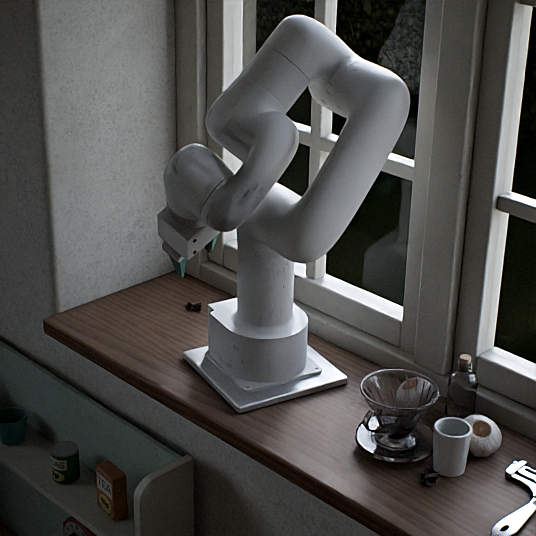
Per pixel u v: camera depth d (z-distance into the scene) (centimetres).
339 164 146.6
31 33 167.5
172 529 166.8
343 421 158.3
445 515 139.7
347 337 176.2
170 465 163.4
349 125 146.5
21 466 186.3
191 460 164.9
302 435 154.9
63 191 179.4
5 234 189.9
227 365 166.3
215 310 168.8
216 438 163.2
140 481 176.1
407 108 148.7
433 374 165.5
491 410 159.5
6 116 179.0
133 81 182.2
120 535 170.9
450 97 149.0
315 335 180.8
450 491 144.1
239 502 163.7
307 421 158.1
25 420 191.2
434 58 151.4
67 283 185.9
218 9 178.5
